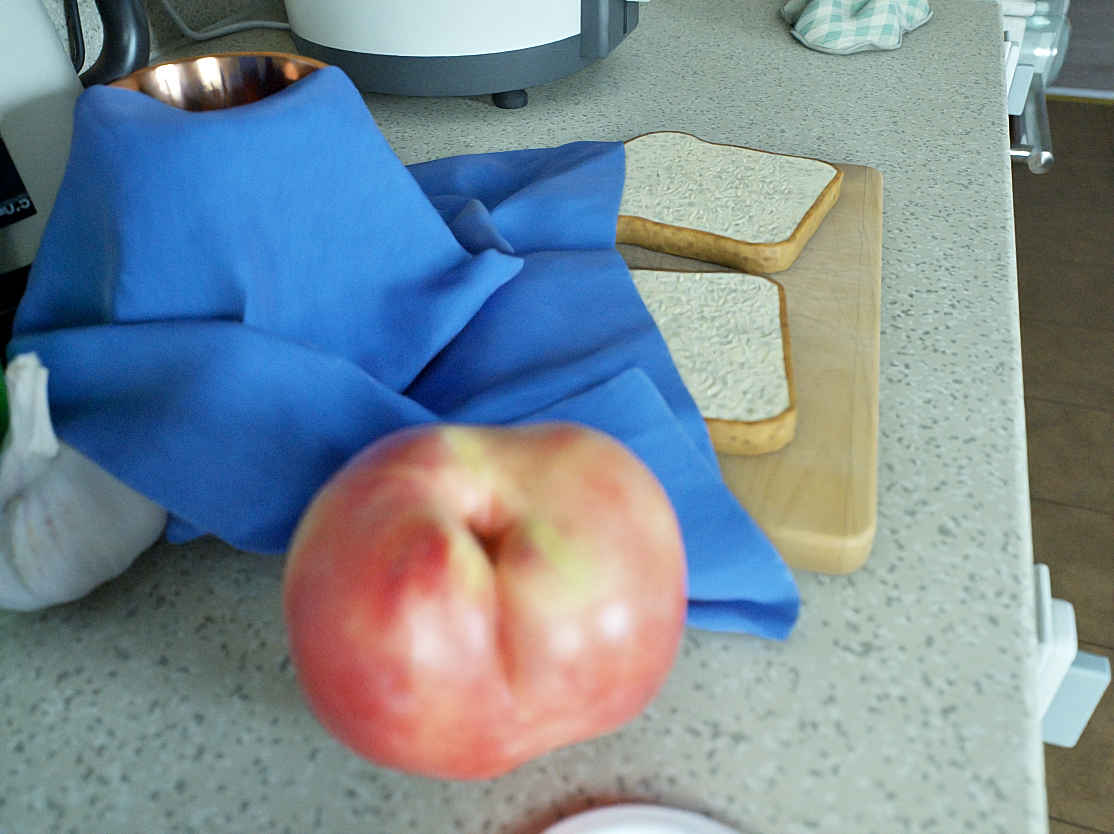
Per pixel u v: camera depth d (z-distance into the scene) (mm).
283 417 289
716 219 407
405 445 213
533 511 203
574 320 342
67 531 256
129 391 298
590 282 364
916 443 328
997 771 229
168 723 247
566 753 237
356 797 229
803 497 285
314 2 575
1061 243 2319
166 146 296
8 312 375
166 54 720
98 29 664
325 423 298
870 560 285
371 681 185
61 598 264
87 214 308
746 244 388
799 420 315
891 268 426
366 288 346
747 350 326
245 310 293
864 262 399
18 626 275
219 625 273
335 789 231
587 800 226
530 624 189
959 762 231
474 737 193
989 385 354
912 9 709
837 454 301
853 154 530
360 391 297
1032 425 1761
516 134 569
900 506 304
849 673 253
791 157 457
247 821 225
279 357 287
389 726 189
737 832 219
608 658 192
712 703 247
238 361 282
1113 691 1297
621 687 197
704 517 275
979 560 284
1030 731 238
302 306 325
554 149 516
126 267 295
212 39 749
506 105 602
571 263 375
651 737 240
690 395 304
